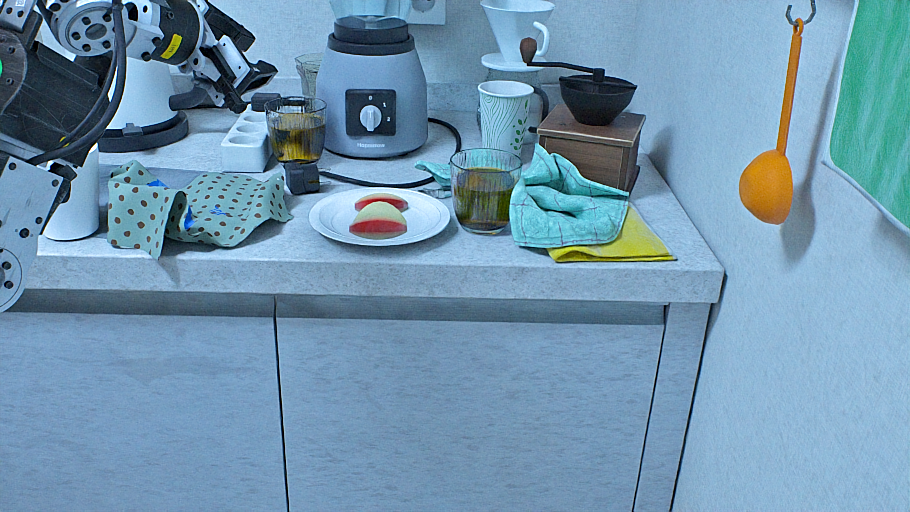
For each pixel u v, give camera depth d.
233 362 1.005
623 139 1.064
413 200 1.049
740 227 0.911
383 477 1.090
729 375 0.933
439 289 0.942
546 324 0.989
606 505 1.119
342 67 1.166
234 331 0.986
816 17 0.743
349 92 1.154
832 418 0.698
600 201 1.055
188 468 1.078
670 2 1.196
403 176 1.162
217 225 0.966
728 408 0.934
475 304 0.991
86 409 1.033
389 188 1.072
